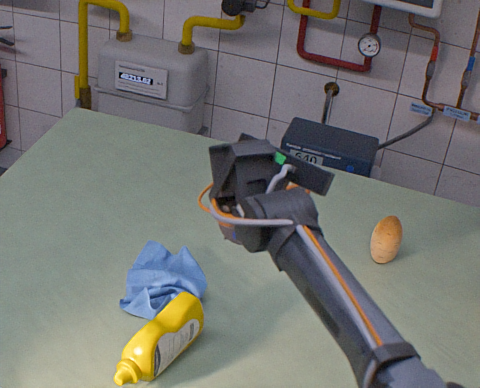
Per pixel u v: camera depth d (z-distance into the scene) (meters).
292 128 2.145
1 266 1.356
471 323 1.241
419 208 1.525
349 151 2.048
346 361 1.173
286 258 0.703
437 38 1.924
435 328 1.232
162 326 1.107
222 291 1.309
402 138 2.150
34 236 1.429
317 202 1.535
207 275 1.343
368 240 1.432
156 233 1.442
